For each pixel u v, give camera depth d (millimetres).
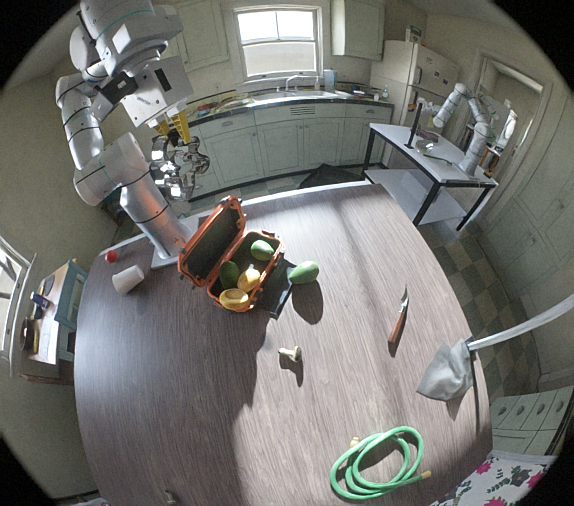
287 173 2019
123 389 363
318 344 439
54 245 863
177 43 646
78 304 1099
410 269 523
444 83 871
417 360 381
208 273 490
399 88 1143
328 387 380
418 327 428
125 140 279
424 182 1320
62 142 749
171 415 340
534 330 708
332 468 249
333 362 412
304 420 341
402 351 402
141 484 174
